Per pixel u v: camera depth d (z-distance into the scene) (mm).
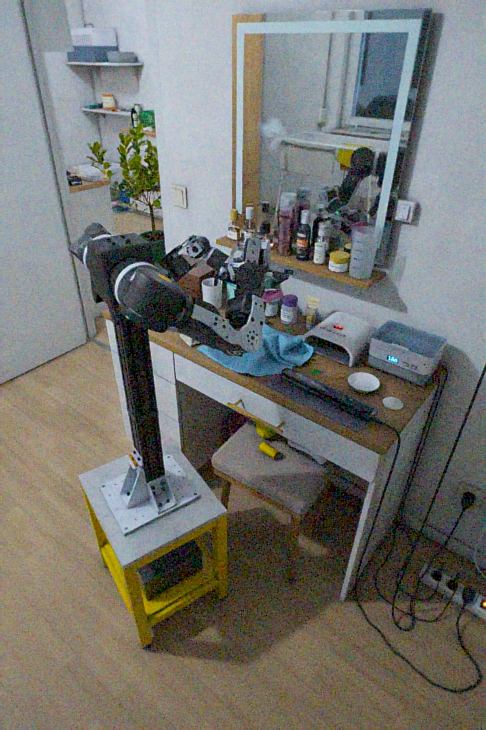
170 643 1456
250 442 1569
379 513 1478
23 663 1400
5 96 2051
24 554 1706
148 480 1293
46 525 1812
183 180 1788
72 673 1380
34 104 2160
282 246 1509
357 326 1458
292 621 1518
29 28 2053
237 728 1272
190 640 1464
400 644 1461
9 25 1960
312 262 1484
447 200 1224
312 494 1398
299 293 1675
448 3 1037
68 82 5118
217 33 1427
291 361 1408
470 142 1131
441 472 1625
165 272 1259
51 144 2326
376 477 1215
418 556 1720
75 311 2775
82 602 1560
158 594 1433
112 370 2692
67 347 2825
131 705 1314
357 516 1867
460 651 1444
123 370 1111
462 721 1289
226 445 1556
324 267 1451
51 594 1581
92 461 2097
